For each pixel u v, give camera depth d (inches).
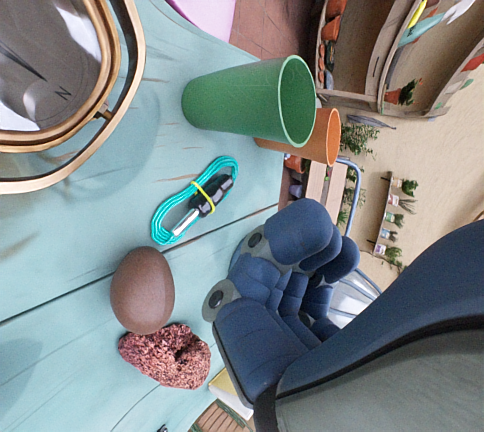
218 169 9.44
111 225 6.38
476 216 55.08
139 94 5.62
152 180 7.24
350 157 79.21
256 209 13.52
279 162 14.25
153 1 5.49
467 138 52.39
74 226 5.23
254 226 13.92
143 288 5.77
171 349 8.33
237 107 5.56
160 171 7.39
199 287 11.12
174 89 6.58
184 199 8.32
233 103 5.56
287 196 90.25
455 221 57.68
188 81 6.89
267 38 49.80
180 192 8.26
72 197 4.97
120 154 5.93
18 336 4.61
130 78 2.49
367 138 71.74
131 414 9.02
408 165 63.11
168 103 6.65
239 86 5.19
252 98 5.07
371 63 47.85
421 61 53.95
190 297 10.74
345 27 62.10
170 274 6.74
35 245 4.33
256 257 2.02
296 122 6.99
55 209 4.58
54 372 5.52
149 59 5.26
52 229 4.62
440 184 57.63
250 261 2.01
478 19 49.78
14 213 3.88
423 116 54.32
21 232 4.05
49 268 4.73
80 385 6.33
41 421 5.81
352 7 60.28
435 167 57.34
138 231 7.34
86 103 2.00
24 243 4.12
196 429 56.62
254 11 42.29
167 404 11.70
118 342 7.45
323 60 61.85
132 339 7.45
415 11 44.70
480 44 45.35
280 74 4.35
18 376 4.94
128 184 6.51
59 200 4.62
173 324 9.78
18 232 4.01
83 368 6.23
